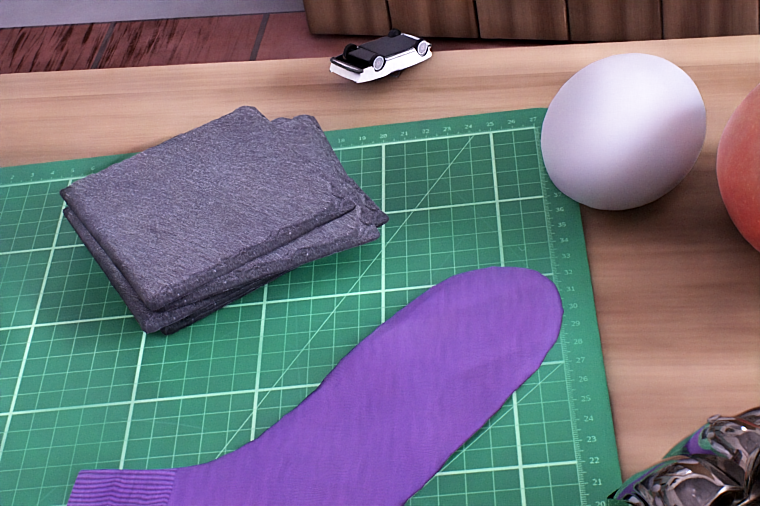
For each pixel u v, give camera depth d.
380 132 0.745
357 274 0.667
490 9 2.165
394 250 0.676
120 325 0.665
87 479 0.595
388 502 0.563
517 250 0.663
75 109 0.806
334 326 0.644
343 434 0.593
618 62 0.657
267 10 2.374
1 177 0.764
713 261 0.643
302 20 2.336
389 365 0.613
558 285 0.642
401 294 0.653
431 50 2.219
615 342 0.616
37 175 0.760
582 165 0.640
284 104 0.781
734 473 0.471
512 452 0.576
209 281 0.646
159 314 0.645
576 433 0.578
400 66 0.776
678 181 0.657
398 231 0.685
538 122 0.732
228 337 0.648
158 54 2.323
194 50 2.317
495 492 0.562
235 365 0.635
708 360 0.601
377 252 0.676
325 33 2.270
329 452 0.586
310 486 0.575
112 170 0.711
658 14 2.096
